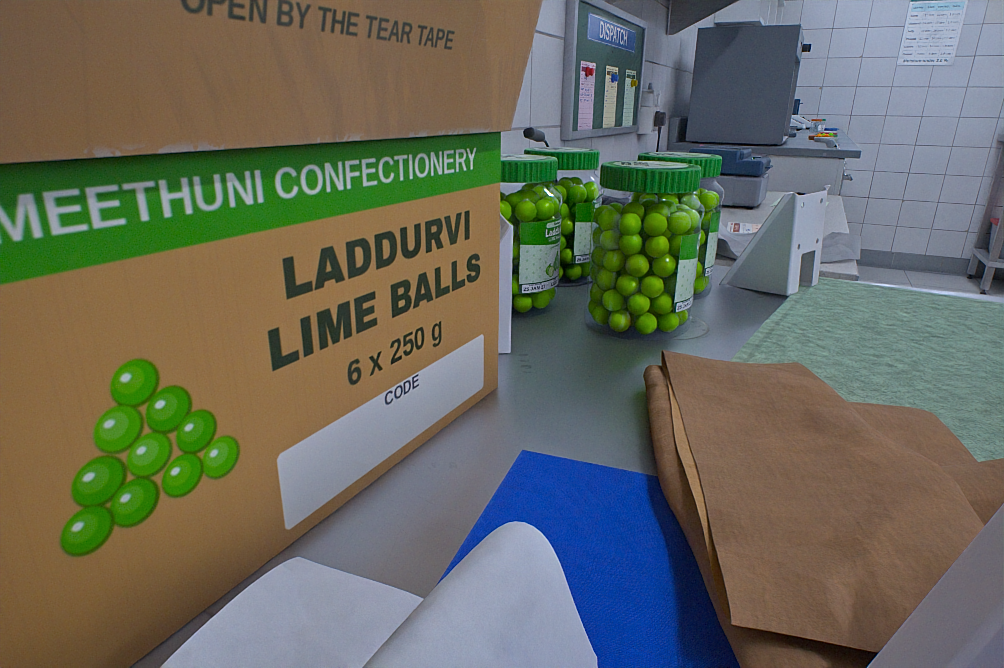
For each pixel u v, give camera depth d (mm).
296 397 265
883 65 3975
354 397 299
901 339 524
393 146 292
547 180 547
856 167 4205
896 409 389
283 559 269
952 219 4062
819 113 4204
